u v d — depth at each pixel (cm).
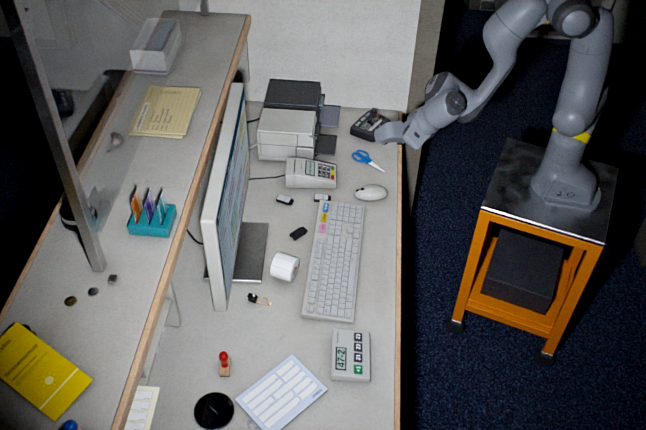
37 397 126.2
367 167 226.6
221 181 161.1
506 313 248.0
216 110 190.3
